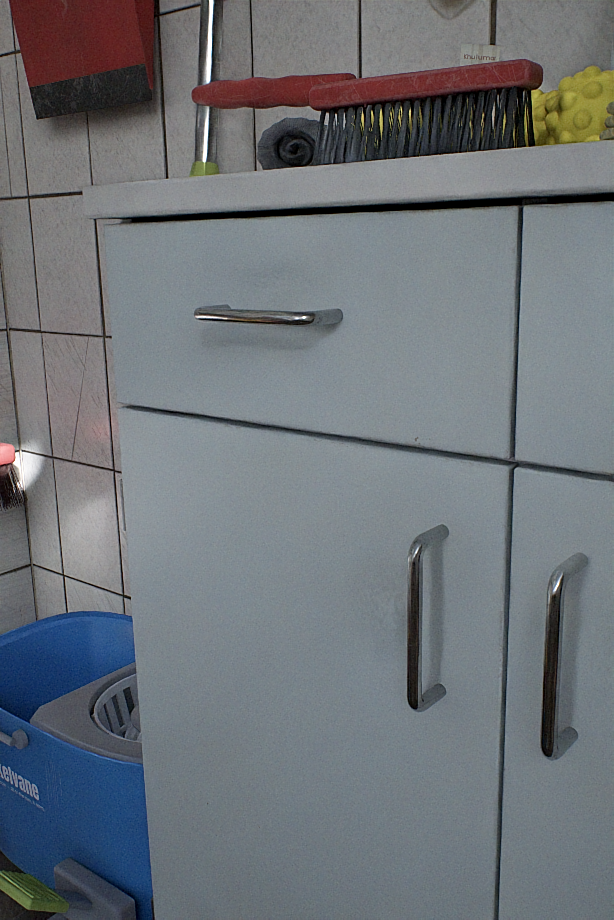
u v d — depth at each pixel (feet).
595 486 1.626
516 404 1.696
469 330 1.724
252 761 2.389
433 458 1.835
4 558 5.047
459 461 1.798
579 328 1.586
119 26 3.610
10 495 5.020
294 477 2.088
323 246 1.902
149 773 2.704
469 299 1.711
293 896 2.394
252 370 2.104
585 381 1.598
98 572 4.790
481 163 1.598
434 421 1.815
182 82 3.710
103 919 3.286
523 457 1.706
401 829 2.098
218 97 2.245
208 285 2.139
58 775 3.403
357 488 1.976
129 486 2.485
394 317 1.826
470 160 1.610
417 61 3.023
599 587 1.661
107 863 3.373
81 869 3.430
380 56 3.107
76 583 4.947
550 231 1.584
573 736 1.737
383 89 1.959
